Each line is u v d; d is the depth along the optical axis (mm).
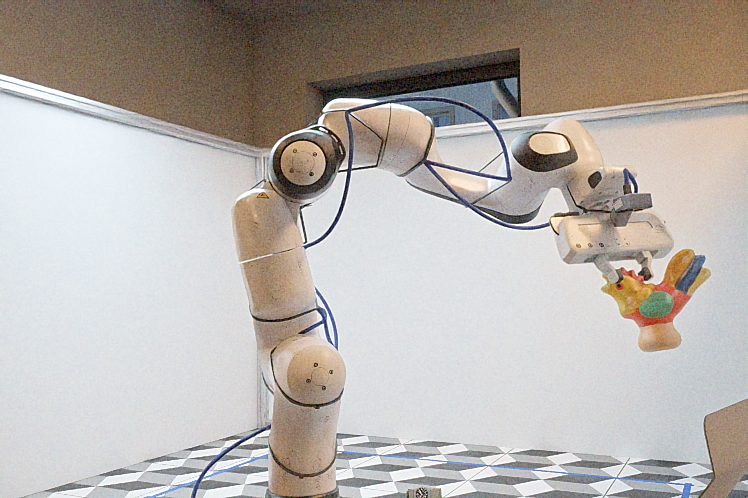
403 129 1179
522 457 2066
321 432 1151
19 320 1748
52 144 1851
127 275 2059
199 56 3462
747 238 1936
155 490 1777
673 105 2003
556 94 3123
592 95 3056
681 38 2910
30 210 1787
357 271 2453
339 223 2492
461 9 3333
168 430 2181
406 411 2353
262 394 2568
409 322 2361
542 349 2166
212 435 2358
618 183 1186
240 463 2046
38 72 2659
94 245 1959
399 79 3648
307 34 3699
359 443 2291
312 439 1147
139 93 3105
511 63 3394
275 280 1152
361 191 2459
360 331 2439
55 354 1836
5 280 1719
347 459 2074
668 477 1824
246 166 2574
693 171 2001
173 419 2202
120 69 3014
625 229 1198
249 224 1156
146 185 2138
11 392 1722
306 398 1093
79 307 1907
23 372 1753
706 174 1986
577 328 2123
